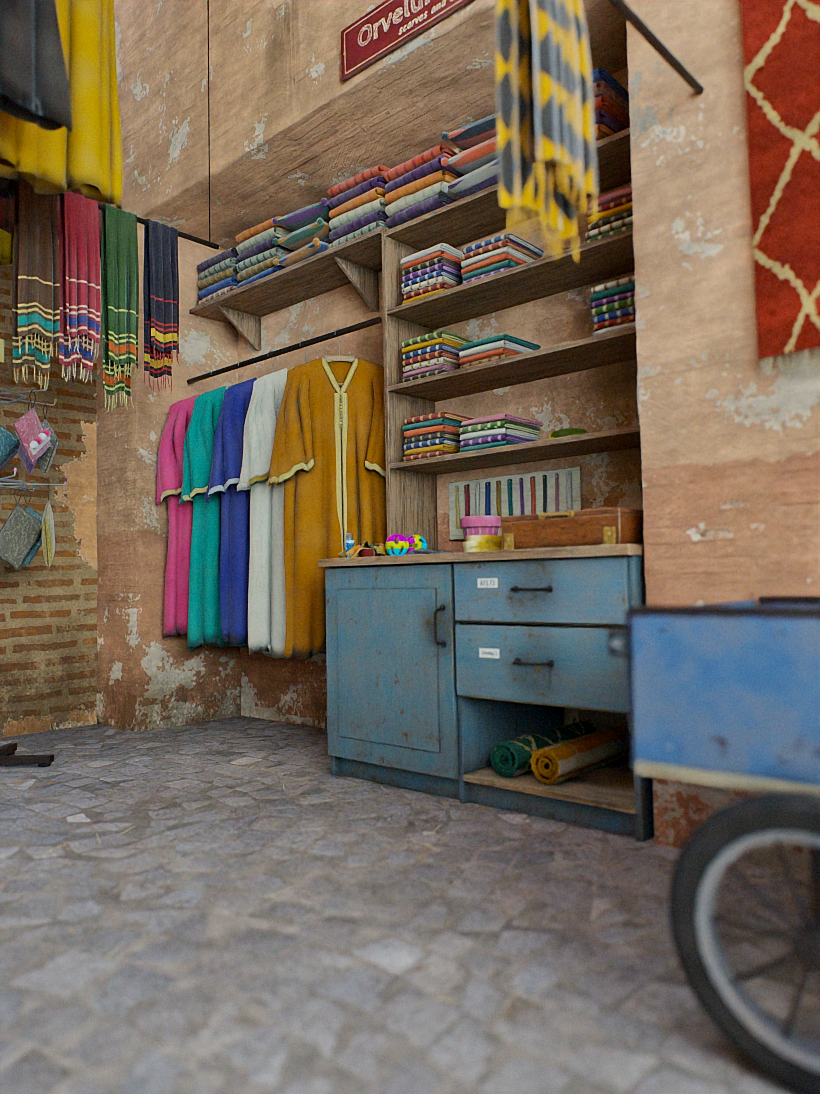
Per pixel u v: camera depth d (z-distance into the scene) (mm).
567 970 1438
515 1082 1118
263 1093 1107
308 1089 1111
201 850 2117
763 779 1163
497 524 2723
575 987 1377
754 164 1947
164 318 3228
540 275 2844
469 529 2723
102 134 2411
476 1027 1255
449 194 3091
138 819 2418
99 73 2400
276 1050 1205
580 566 2229
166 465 3889
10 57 1894
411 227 3170
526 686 2338
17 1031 1269
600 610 2184
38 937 1611
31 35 1948
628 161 2698
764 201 1928
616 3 1728
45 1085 1132
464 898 1770
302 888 1843
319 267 3600
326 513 3338
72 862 2049
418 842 2150
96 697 4136
